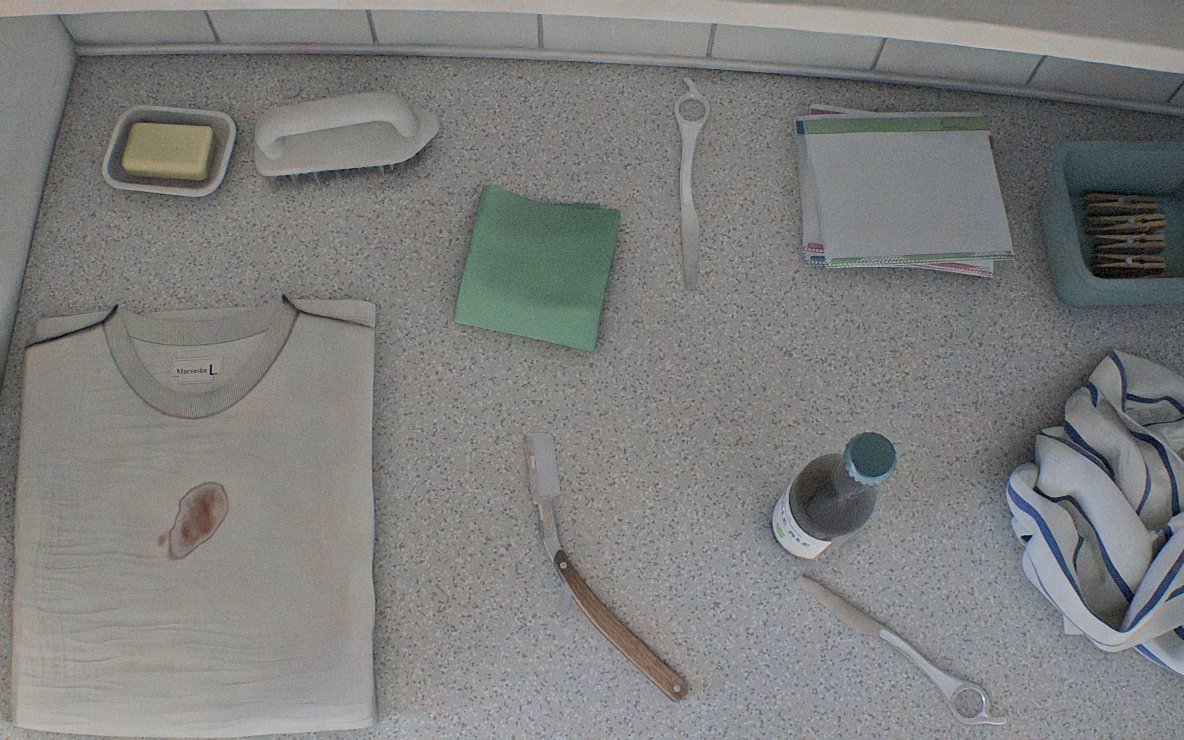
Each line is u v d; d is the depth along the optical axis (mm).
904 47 1039
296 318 997
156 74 1082
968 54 1039
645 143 1064
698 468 973
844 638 931
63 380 970
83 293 1011
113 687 893
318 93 1076
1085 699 916
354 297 1014
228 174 1049
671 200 1046
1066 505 927
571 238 1002
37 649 892
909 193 1021
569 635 929
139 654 905
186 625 912
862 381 998
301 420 966
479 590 939
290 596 921
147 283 1015
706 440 980
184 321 1001
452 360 998
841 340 1009
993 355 1007
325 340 987
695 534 956
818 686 919
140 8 579
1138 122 1086
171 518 939
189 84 1079
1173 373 974
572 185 1049
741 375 998
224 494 946
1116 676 921
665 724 909
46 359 970
